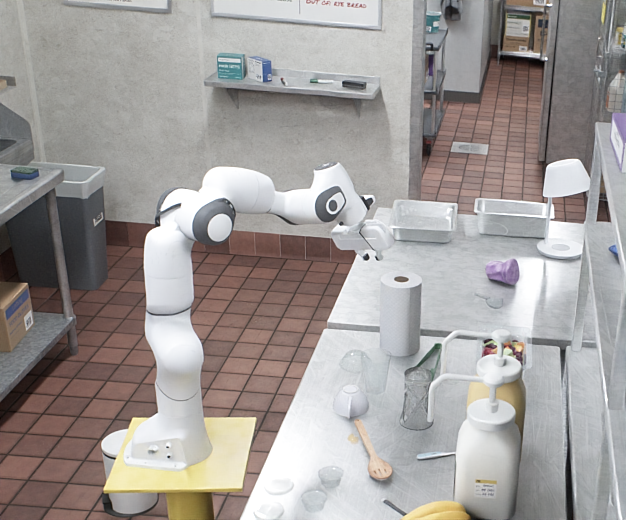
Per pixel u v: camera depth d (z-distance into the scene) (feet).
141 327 15.945
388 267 11.624
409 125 17.747
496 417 7.163
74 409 13.624
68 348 15.133
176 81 17.408
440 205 13.190
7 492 11.867
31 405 13.620
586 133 23.845
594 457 8.367
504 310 10.829
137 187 18.339
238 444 8.609
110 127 17.807
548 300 11.162
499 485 7.269
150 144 17.950
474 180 24.200
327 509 7.426
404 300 9.406
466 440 7.188
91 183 16.128
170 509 8.557
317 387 9.020
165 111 17.662
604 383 6.666
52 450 12.730
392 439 8.356
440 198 22.803
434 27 25.950
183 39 17.065
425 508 7.092
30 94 17.461
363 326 10.272
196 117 17.709
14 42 16.758
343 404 8.593
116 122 17.762
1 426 13.104
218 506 11.985
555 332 10.446
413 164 18.077
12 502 11.710
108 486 7.918
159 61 17.245
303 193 8.623
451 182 23.916
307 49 17.130
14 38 16.747
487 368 7.813
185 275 7.595
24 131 15.261
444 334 10.307
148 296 7.624
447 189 23.422
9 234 16.442
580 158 24.138
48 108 17.650
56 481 12.154
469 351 9.900
